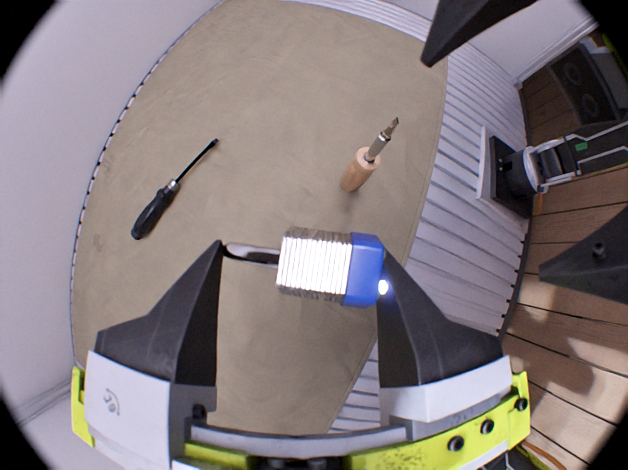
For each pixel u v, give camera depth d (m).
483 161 0.330
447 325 0.061
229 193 0.308
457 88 0.351
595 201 0.329
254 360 0.301
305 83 0.323
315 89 0.324
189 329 0.057
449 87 0.348
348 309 0.314
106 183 0.289
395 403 0.059
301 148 0.318
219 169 0.308
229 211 0.307
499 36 0.272
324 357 0.309
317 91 0.324
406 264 0.324
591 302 0.287
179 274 0.298
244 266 0.306
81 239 0.279
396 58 0.340
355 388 0.311
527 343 0.538
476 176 0.352
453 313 0.328
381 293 0.085
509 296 0.340
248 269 0.306
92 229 0.283
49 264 0.199
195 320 0.062
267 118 0.316
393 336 0.070
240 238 0.307
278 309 0.307
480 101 0.355
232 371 0.297
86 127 0.216
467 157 0.342
